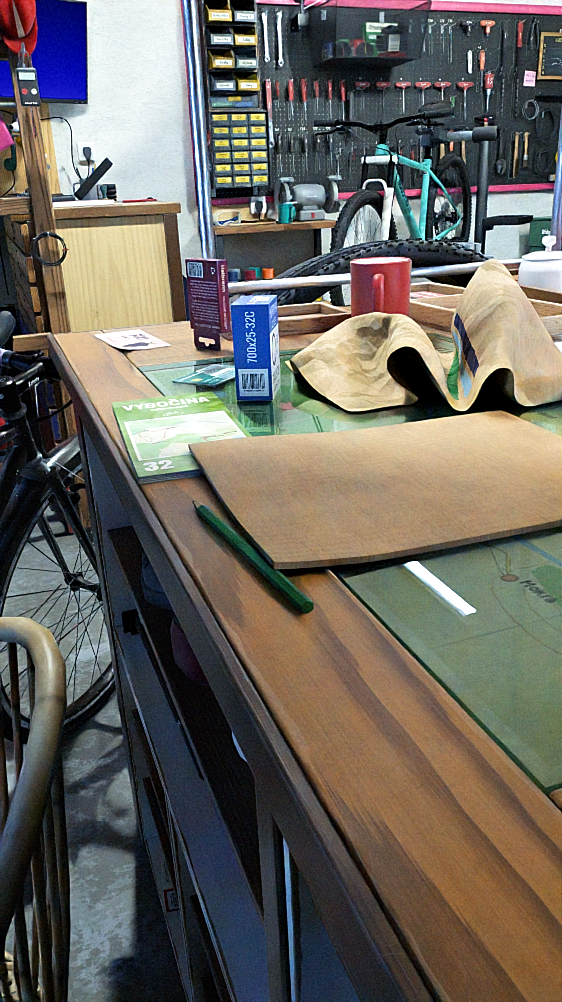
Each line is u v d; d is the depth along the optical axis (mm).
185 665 775
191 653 759
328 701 308
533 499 481
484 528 444
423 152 4427
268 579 400
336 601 381
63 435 2603
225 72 3806
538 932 210
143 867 1388
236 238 4242
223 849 805
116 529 1163
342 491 505
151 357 955
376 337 783
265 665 332
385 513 469
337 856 237
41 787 559
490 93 4400
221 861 790
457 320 835
